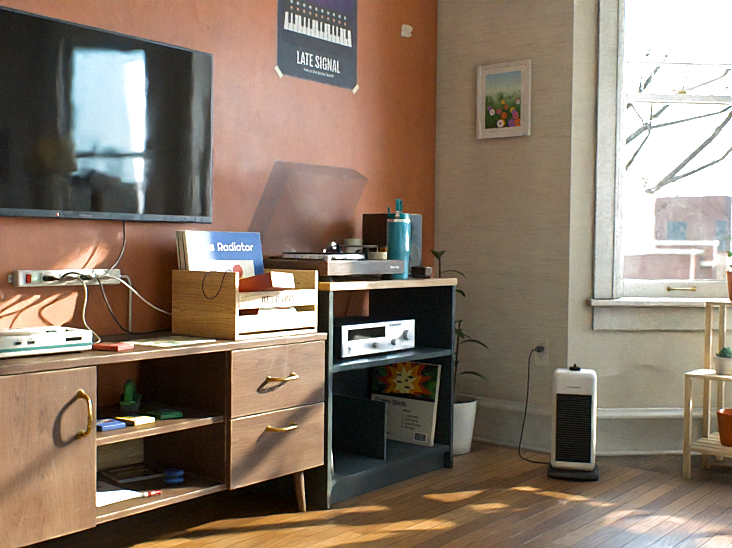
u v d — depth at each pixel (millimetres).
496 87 3852
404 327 3317
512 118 3805
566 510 2911
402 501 2993
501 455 3673
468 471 3404
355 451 3282
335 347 3068
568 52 3650
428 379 3464
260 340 2629
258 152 3220
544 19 3717
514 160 3818
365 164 3692
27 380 2061
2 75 2386
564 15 3658
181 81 2851
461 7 3977
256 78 3202
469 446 3703
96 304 2714
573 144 3649
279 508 2898
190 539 2583
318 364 2836
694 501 3031
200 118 2915
